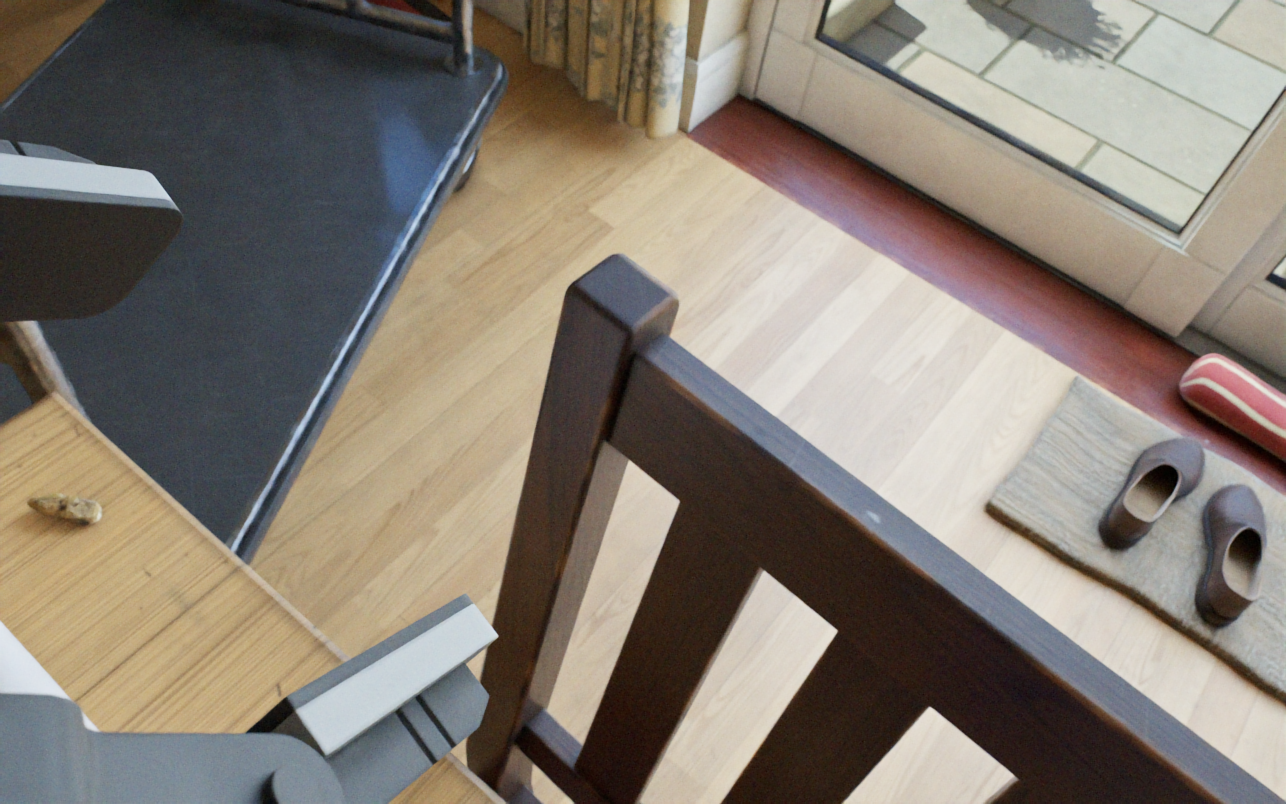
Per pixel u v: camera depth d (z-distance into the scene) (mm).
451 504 1545
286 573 1454
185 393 1264
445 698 119
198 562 637
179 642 607
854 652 487
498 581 1480
